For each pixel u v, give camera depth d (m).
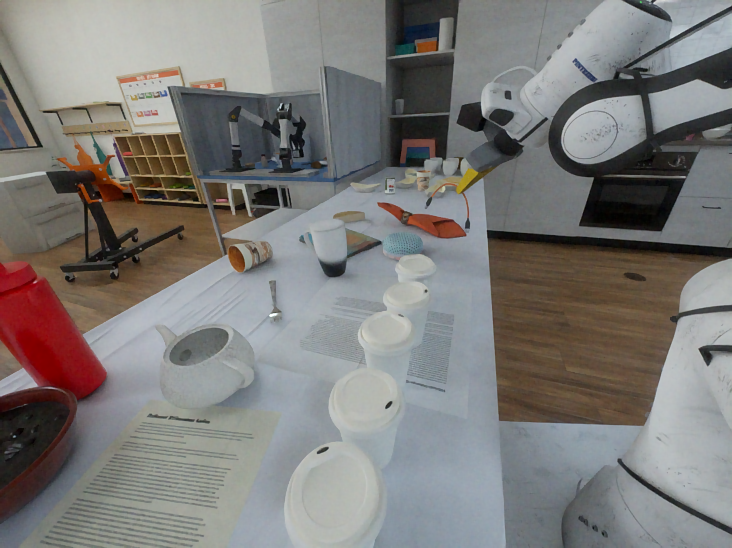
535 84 0.397
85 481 0.324
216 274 0.776
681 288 1.943
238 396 0.421
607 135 0.291
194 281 0.746
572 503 0.392
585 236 2.562
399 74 2.906
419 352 0.485
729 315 0.212
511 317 1.746
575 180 2.382
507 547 0.363
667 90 0.256
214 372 0.379
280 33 2.645
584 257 2.422
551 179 2.438
